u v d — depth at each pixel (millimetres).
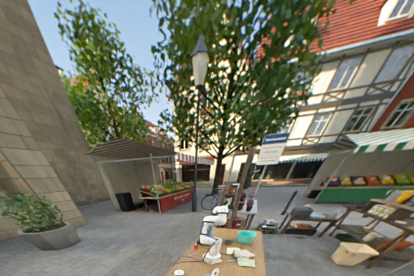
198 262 1235
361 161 6394
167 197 5799
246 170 1454
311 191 7540
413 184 5106
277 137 3681
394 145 4165
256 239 1604
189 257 1317
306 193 7888
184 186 7274
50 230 3124
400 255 2032
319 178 7258
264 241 3181
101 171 5381
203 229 1050
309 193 7705
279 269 2258
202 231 1058
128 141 4625
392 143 4150
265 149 3920
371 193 5602
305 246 2895
